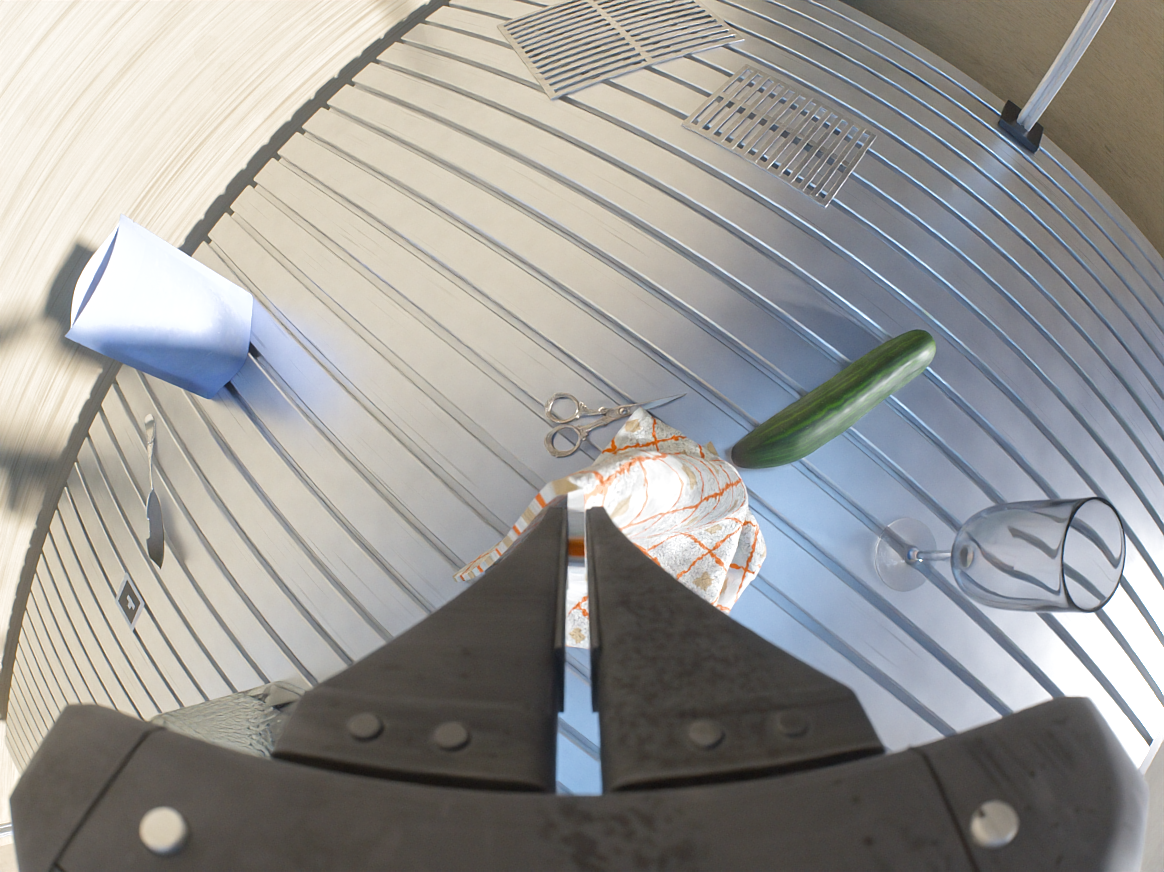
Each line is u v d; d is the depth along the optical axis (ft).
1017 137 1.321
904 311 1.294
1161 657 0.917
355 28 1.773
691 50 1.546
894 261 1.323
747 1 1.591
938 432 1.223
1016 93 3.948
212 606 1.454
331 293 1.550
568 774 1.199
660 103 1.532
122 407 1.640
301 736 0.182
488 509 1.356
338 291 1.547
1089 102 3.077
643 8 1.634
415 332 1.476
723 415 1.315
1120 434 1.107
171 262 1.189
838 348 1.303
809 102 1.451
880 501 1.218
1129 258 1.185
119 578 1.504
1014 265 1.279
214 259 1.683
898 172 1.389
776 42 1.530
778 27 1.544
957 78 1.413
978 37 3.725
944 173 1.366
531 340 1.421
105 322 1.018
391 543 1.372
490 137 1.582
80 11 0.718
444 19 1.775
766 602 1.218
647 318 1.388
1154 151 2.648
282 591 1.398
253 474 1.476
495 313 1.453
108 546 1.538
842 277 1.336
